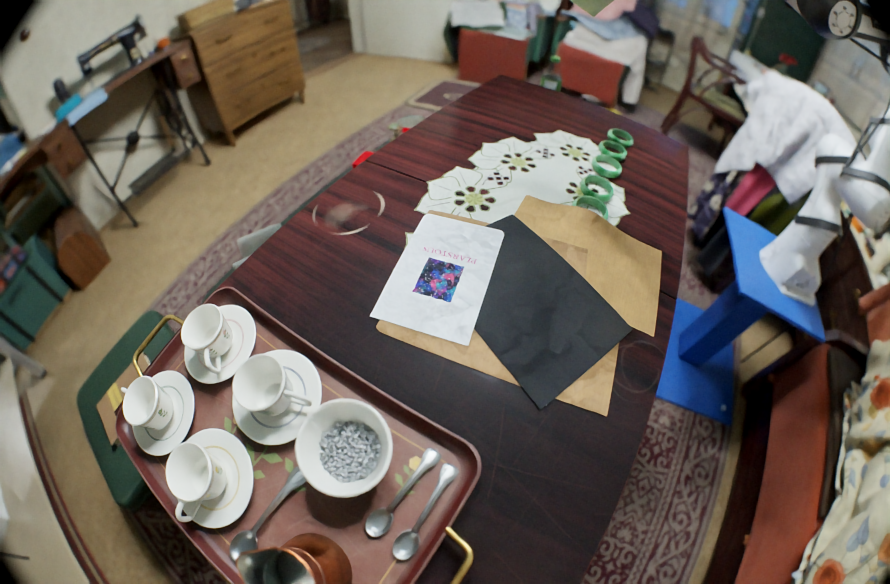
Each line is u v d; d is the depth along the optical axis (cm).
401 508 29.8
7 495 37.5
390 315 41.9
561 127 71.0
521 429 35.0
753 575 43.7
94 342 99.5
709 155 191.3
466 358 39.2
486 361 39.1
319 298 43.4
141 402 30.3
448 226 50.3
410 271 45.6
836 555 22.7
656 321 42.7
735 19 180.3
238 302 41.9
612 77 183.4
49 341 96.7
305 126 184.7
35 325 92.5
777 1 111.2
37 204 120.1
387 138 172.2
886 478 21.8
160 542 64.3
